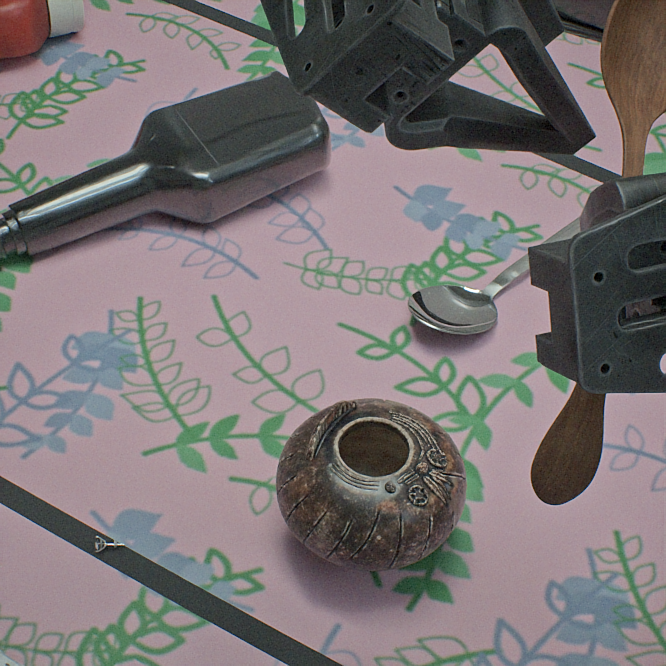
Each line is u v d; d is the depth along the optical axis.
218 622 0.693
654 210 0.379
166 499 0.742
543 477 0.488
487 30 0.407
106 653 0.680
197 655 0.680
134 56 0.998
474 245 0.876
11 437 0.767
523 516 0.740
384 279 0.854
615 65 0.519
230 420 0.779
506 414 0.786
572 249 0.374
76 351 0.810
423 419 0.706
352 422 0.695
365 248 0.872
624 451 0.770
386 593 0.707
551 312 0.391
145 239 0.873
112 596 0.702
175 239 0.874
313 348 0.816
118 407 0.783
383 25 0.375
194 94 0.970
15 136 0.937
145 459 0.760
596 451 0.489
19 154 0.924
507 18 0.408
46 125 0.945
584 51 1.015
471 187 0.912
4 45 0.961
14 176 0.910
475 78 0.989
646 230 0.380
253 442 0.769
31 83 0.975
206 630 0.690
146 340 0.817
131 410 0.782
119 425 0.775
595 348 0.382
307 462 0.685
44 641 0.683
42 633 0.686
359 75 0.387
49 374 0.798
